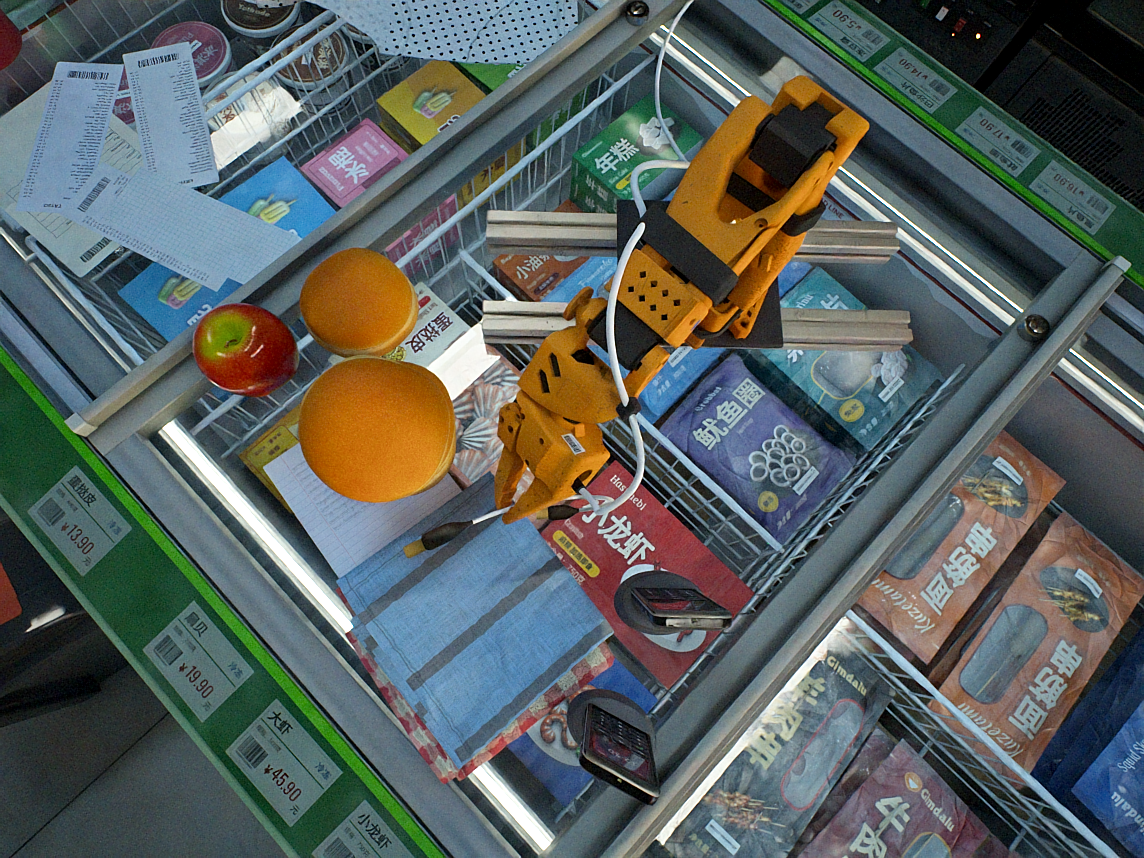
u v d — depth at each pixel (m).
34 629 0.858
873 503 0.582
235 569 0.548
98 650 1.096
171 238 0.656
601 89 0.973
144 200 0.665
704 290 0.356
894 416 0.814
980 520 0.777
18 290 0.636
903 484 0.587
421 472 0.437
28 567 0.891
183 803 1.242
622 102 0.959
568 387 0.387
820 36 0.710
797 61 0.705
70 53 0.878
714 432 0.807
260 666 0.530
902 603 0.750
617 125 0.865
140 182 0.670
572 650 0.520
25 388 0.580
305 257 0.620
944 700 0.667
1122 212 0.678
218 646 0.534
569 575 0.540
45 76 0.876
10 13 0.782
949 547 0.765
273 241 0.659
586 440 0.410
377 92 1.016
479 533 0.546
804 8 0.727
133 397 0.584
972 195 0.668
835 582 0.557
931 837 0.719
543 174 0.988
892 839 0.718
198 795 1.246
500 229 0.607
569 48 0.690
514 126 0.671
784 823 0.697
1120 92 1.391
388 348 0.596
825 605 0.540
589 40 0.703
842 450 0.823
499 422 0.424
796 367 0.826
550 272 0.899
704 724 0.529
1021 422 0.833
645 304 0.357
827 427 0.862
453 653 0.520
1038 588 0.786
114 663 1.228
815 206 0.395
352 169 0.840
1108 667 0.885
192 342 0.535
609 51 0.699
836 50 0.706
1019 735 0.737
